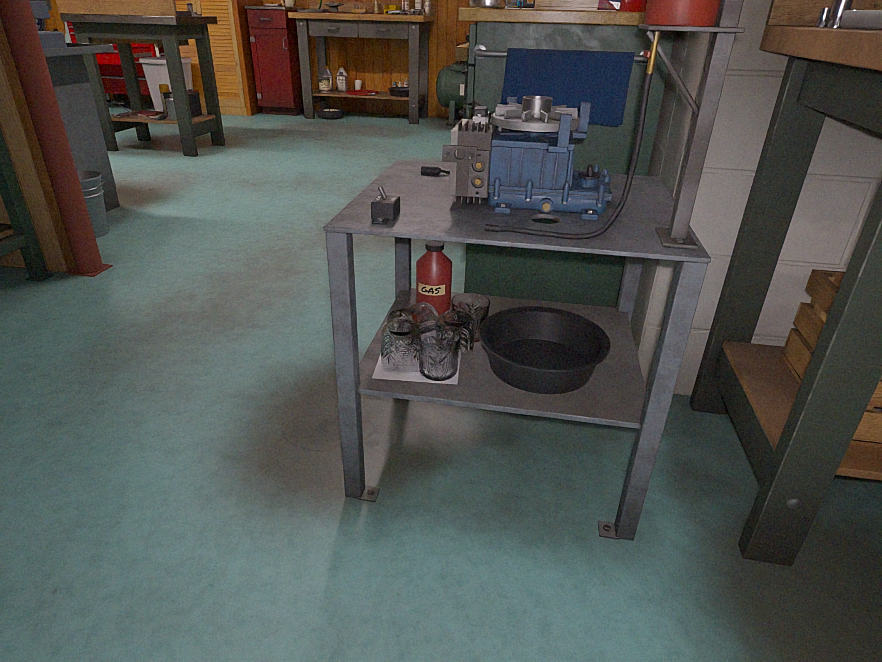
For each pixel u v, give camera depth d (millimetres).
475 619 985
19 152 1981
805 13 1115
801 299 1400
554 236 907
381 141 4565
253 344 1772
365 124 5229
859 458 1038
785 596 1037
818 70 1064
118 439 1372
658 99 1486
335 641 945
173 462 1307
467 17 1467
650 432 1010
